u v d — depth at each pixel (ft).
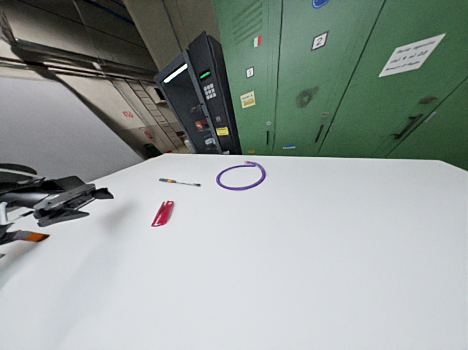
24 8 7.017
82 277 0.735
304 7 1.207
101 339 0.484
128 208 1.372
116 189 2.006
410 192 0.832
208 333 0.445
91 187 0.955
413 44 1.088
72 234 1.138
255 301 0.497
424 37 1.044
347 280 0.500
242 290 0.536
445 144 1.449
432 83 1.189
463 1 0.885
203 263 0.672
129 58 11.622
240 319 0.461
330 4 1.132
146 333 0.475
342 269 0.535
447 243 0.546
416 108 1.350
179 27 2.874
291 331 0.414
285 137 2.358
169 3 2.632
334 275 0.522
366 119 1.612
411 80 1.232
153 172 2.491
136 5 2.951
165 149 16.606
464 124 1.280
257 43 1.556
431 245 0.551
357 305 0.437
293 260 0.602
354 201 0.855
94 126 8.676
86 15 8.998
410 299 0.426
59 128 7.375
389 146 1.711
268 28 1.420
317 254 0.605
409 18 1.015
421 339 0.357
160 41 3.322
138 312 0.537
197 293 0.557
